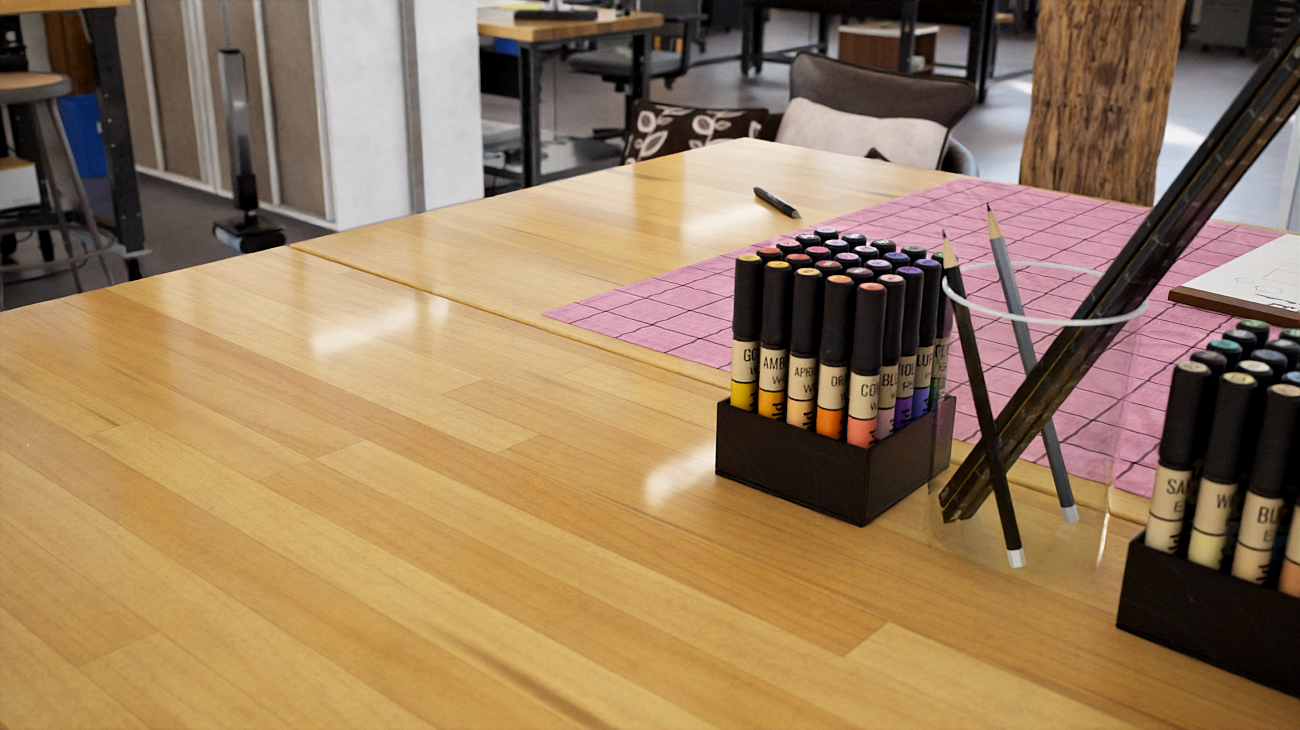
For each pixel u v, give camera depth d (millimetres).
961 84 3051
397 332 1047
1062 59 2938
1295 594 585
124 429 862
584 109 7494
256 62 4731
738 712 580
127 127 3967
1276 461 575
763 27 8708
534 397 922
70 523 739
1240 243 1321
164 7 5090
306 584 679
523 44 4884
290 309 1098
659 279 1186
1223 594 604
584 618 651
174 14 5055
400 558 706
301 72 4595
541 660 617
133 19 5235
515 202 1455
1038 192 1522
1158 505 619
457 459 824
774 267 739
